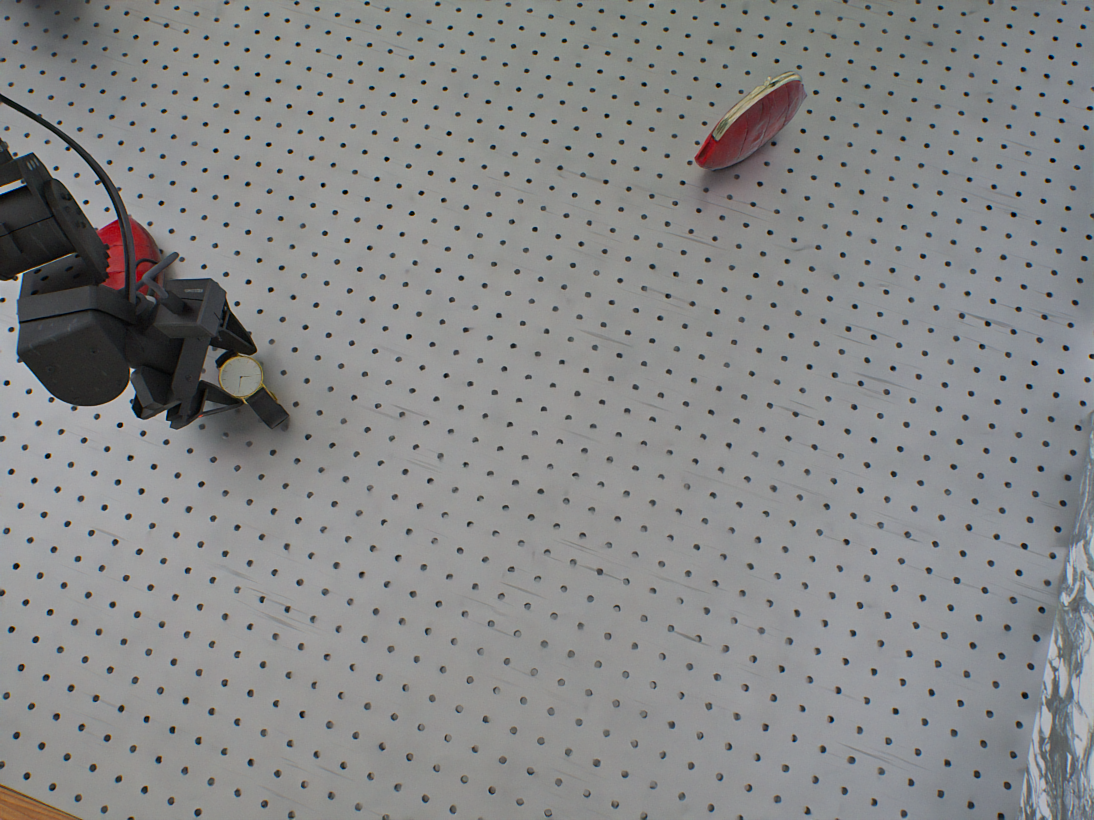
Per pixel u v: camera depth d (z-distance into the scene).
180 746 0.749
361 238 0.892
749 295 0.866
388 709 0.755
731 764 0.737
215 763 0.745
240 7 0.981
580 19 0.967
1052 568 0.780
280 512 0.808
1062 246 0.874
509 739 0.746
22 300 0.660
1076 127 0.914
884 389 0.834
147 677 0.767
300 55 0.960
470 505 0.807
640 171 0.909
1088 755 0.655
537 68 0.949
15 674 0.770
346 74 0.952
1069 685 0.710
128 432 0.834
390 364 0.850
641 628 0.771
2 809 1.505
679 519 0.799
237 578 0.791
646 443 0.825
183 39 0.970
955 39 0.950
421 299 0.870
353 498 0.811
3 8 0.987
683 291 0.867
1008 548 0.786
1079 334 0.845
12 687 0.766
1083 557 0.755
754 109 0.830
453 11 0.974
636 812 0.727
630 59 0.954
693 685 0.756
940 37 0.951
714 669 0.760
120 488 0.818
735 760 0.737
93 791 0.740
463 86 0.944
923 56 0.944
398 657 0.768
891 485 0.805
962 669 0.756
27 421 0.840
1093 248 0.872
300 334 0.861
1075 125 0.915
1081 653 0.709
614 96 0.940
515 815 0.728
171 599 0.787
